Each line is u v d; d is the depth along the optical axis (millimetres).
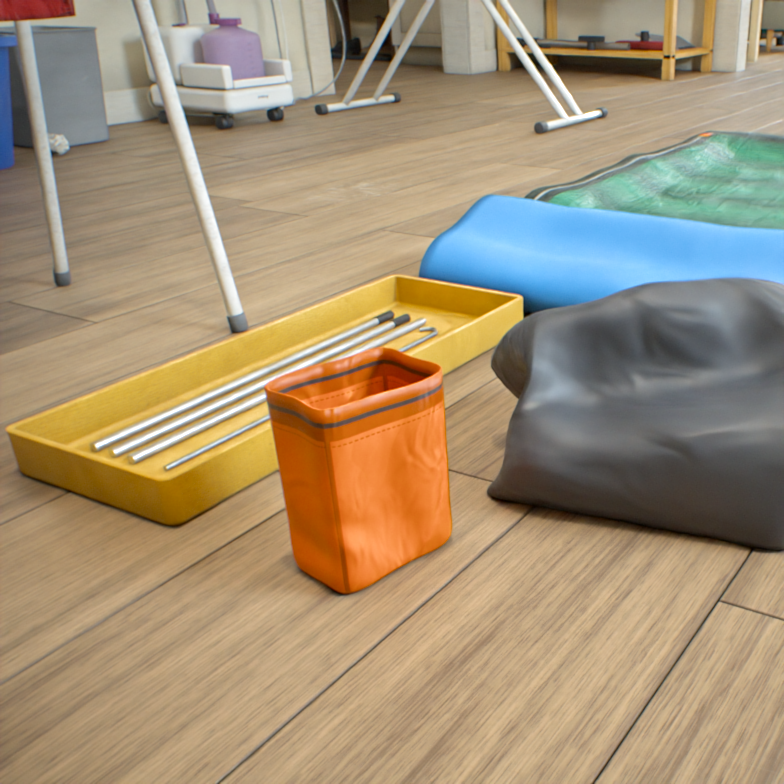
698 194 1649
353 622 630
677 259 1149
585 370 770
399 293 1213
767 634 621
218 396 950
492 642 612
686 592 663
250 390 951
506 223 1251
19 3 907
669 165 1770
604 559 700
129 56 2713
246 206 1761
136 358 1062
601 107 2863
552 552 708
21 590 661
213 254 1097
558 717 550
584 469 720
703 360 766
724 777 510
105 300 1250
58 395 967
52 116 2294
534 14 4498
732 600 654
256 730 540
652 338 763
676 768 515
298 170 2088
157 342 1108
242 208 1746
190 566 690
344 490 616
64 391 977
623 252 1186
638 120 2839
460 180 1994
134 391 896
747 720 549
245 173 2053
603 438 720
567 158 2241
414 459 653
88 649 604
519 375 786
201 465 740
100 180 1977
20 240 1529
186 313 1203
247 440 778
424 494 674
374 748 528
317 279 1340
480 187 1929
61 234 1270
